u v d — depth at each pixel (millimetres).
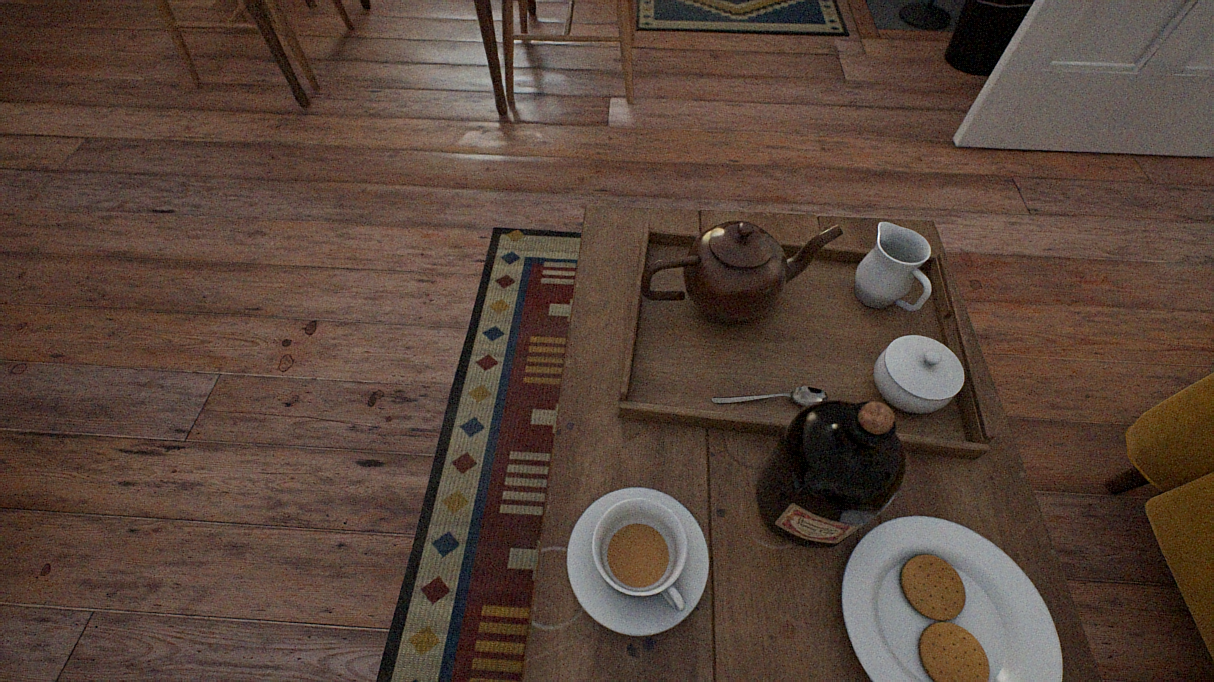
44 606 963
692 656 522
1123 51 1421
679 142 1686
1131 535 1036
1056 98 1521
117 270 1393
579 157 1645
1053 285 1374
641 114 1765
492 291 1350
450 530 1031
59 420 1161
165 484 1085
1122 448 1133
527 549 1012
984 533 587
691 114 1765
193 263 1407
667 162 1633
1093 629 947
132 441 1135
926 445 617
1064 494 1079
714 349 709
